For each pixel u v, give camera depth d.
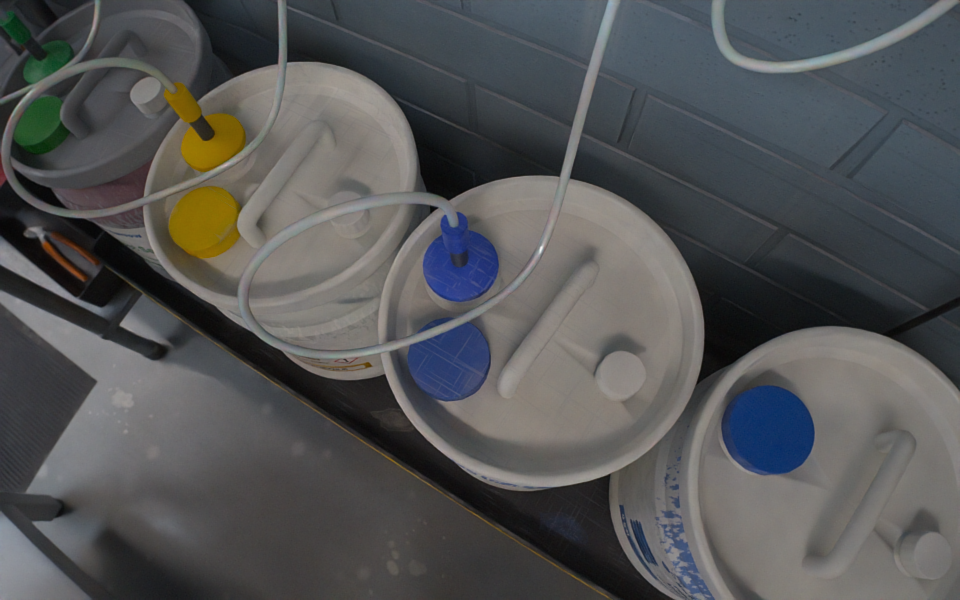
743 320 0.795
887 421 0.463
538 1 0.503
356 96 0.602
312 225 0.362
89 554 1.200
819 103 0.427
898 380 0.473
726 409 0.467
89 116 0.625
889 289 0.560
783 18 0.383
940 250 0.474
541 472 0.463
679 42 0.457
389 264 0.572
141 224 0.691
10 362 1.360
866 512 0.401
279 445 1.262
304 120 0.600
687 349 0.479
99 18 0.593
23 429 1.302
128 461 1.267
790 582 0.427
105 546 1.205
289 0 0.718
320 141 0.568
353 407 0.845
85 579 0.997
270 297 0.502
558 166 0.722
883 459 0.453
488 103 0.687
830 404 0.471
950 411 0.448
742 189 0.569
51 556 0.990
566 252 0.532
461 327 0.493
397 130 0.580
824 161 0.474
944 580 0.414
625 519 0.676
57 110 0.608
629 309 0.510
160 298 0.918
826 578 0.402
